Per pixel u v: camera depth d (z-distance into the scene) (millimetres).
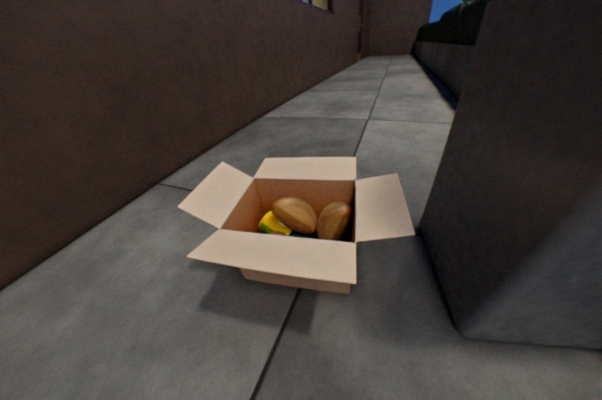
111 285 620
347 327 467
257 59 1808
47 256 746
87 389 403
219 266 648
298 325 483
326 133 1464
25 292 623
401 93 2286
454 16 2494
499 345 395
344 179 576
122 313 542
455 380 362
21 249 678
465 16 2065
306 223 604
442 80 2622
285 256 367
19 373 434
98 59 802
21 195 662
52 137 716
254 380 401
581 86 196
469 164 400
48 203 732
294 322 490
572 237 212
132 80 938
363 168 1033
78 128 784
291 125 1691
